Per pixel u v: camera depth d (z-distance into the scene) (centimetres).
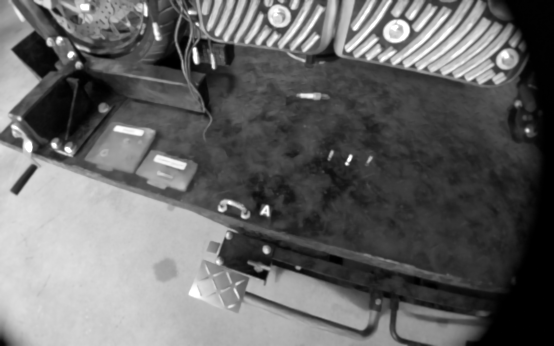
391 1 22.0
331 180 53.2
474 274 40.0
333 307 71.4
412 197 49.8
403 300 68.3
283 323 69.9
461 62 23.4
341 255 46.5
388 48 25.7
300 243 48.1
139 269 80.8
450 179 51.5
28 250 85.2
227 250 72.2
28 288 77.3
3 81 150.3
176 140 61.8
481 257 41.5
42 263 82.4
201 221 89.4
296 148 58.5
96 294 76.4
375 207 49.2
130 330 70.3
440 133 58.8
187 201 51.8
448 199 48.9
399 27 23.5
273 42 28.8
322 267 68.6
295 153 57.7
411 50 24.6
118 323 71.4
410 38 24.2
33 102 56.6
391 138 58.7
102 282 78.6
